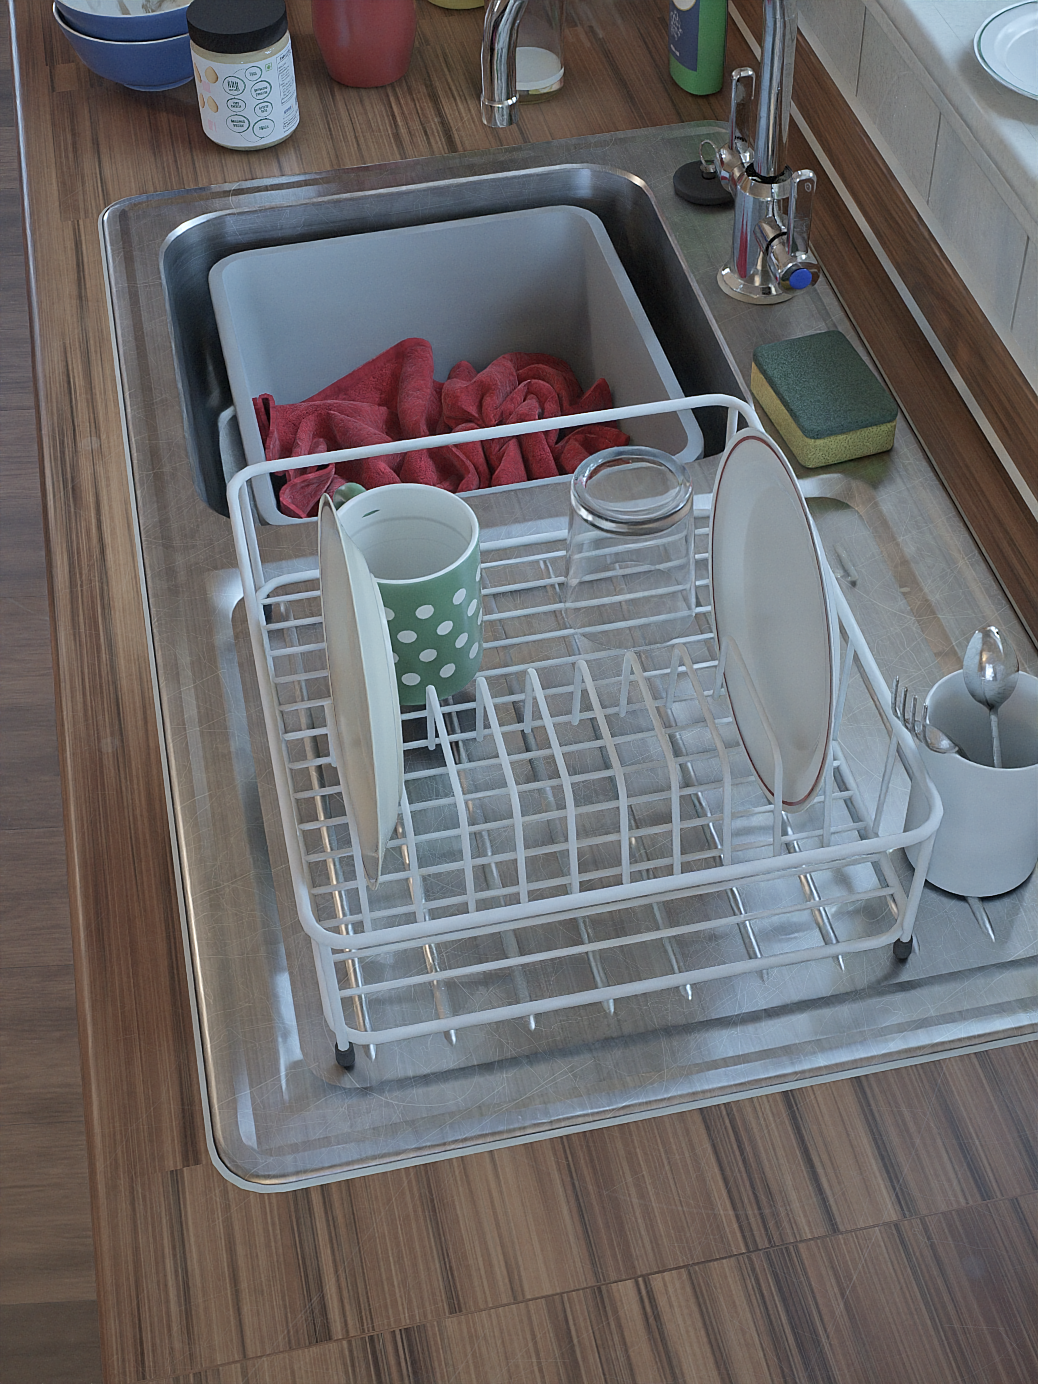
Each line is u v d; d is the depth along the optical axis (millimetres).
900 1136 923
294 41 1660
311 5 1579
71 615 1179
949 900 1024
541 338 1579
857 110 1446
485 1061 961
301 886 902
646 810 1070
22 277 3022
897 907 996
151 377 1337
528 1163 917
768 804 1071
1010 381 1236
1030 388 1217
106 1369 855
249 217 1484
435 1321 864
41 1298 1854
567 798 969
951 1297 867
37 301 1405
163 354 1354
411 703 1089
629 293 1432
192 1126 934
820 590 911
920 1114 931
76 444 1292
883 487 1243
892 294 1391
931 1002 972
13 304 2973
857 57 1437
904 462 1258
